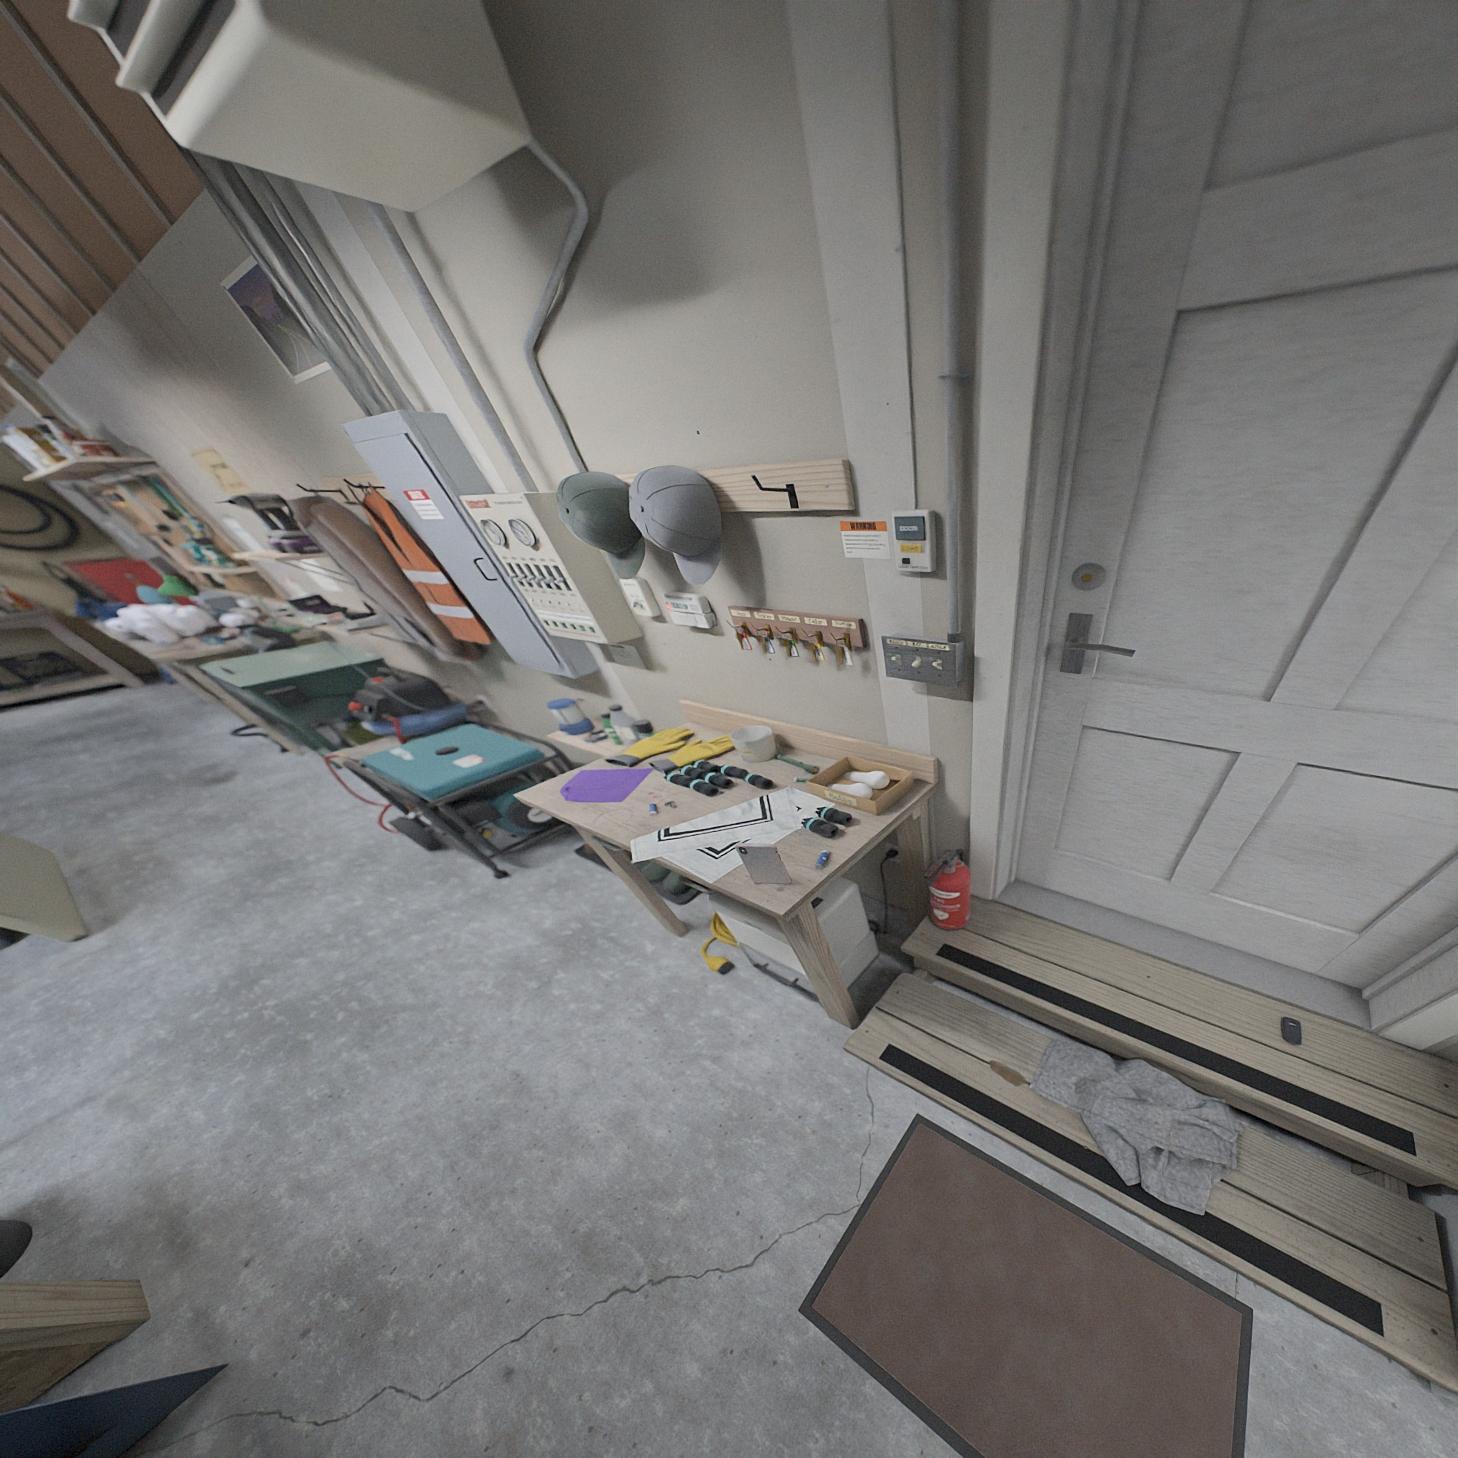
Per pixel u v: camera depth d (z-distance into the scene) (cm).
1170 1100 110.5
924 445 73.9
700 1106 131.5
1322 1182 100.8
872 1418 86.5
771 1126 126.7
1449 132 45.3
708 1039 147.5
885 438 75.8
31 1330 87.7
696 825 111.9
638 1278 103.1
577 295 83.8
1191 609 83.1
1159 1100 111.7
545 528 116.1
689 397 86.7
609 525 101.9
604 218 73.7
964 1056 125.5
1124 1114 109.6
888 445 76.3
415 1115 132.1
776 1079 136.8
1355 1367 89.5
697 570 101.6
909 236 59.1
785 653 120.5
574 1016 155.6
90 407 240.0
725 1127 126.9
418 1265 106.1
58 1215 116.0
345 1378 92.7
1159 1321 94.5
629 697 176.3
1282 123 49.6
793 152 58.9
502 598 150.0
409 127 57.4
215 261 122.4
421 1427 87.5
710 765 130.9
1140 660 93.0
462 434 122.3
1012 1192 112.4
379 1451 85.4
